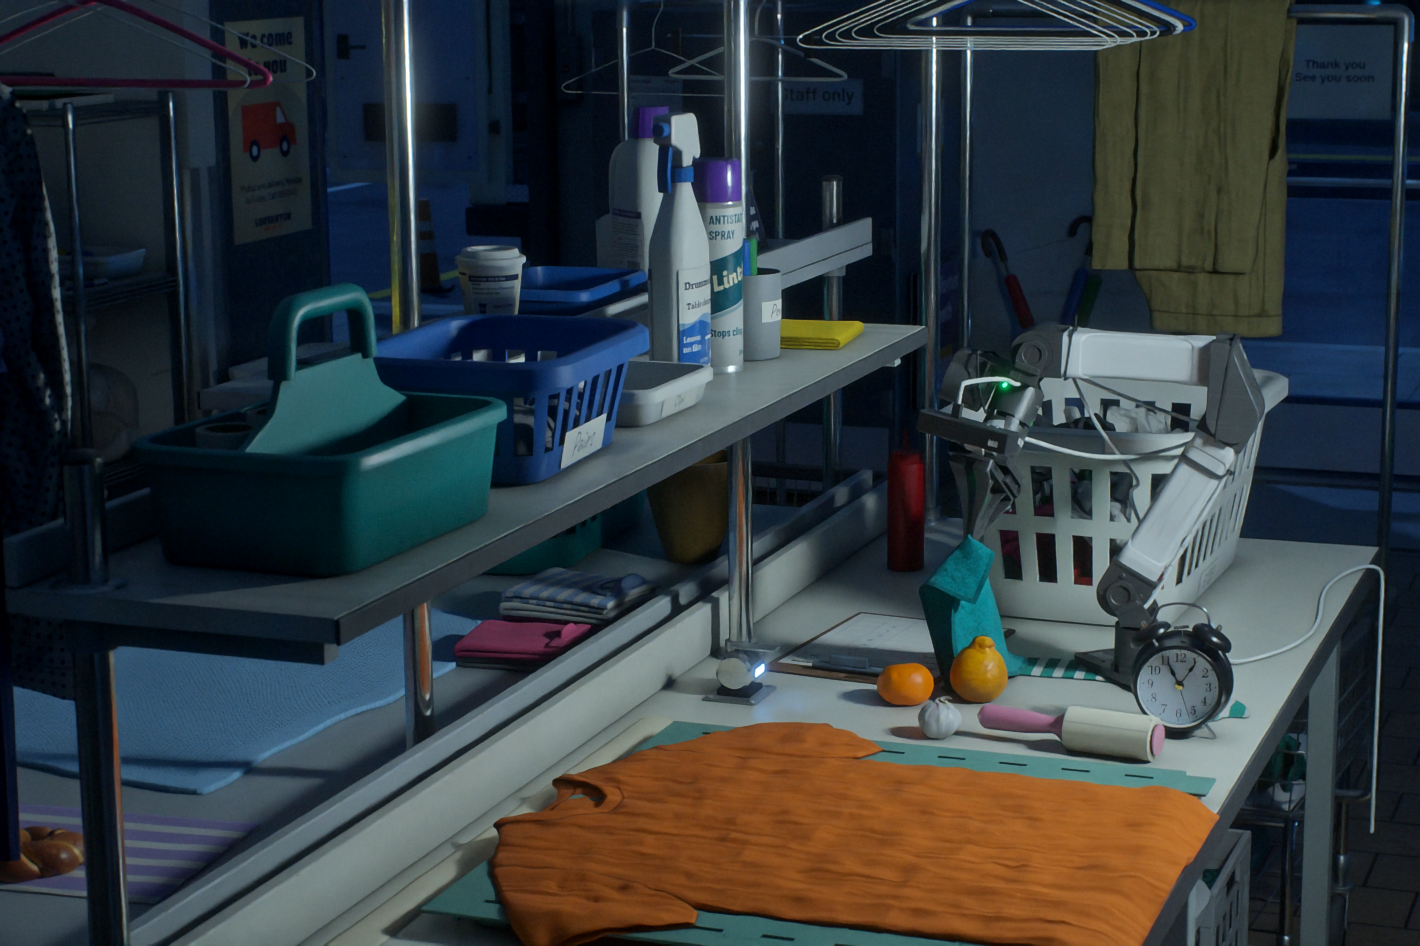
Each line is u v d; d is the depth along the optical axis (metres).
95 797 2.154
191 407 6.842
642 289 3.765
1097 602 3.691
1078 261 9.139
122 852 2.176
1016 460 3.660
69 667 2.402
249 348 7.042
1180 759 3.119
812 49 5.574
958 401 3.315
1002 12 4.630
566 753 3.146
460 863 2.782
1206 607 3.800
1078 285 9.075
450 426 2.251
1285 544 4.175
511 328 2.725
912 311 8.680
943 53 8.873
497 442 2.494
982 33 3.807
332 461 2.110
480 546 2.258
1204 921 3.918
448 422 2.259
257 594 2.101
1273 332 4.570
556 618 3.680
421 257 13.812
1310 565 4.040
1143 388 4.134
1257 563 4.055
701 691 3.409
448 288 13.784
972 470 3.372
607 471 2.557
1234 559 4.081
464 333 2.722
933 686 3.347
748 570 3.533
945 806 2.864
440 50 13.086
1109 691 3.394
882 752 3.076
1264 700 3.349
